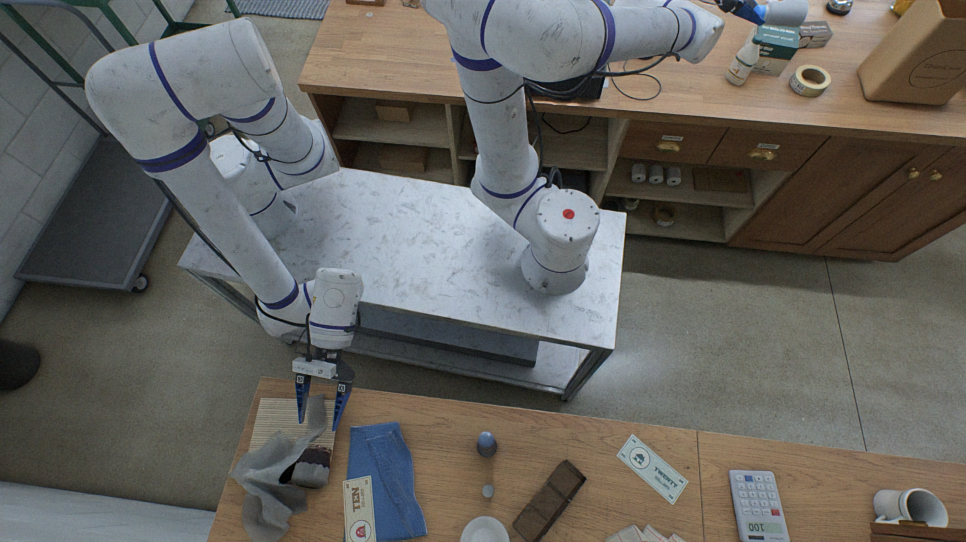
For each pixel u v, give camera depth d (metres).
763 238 2.155
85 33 2.494
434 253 1.424
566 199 1.163
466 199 1.508
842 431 1.966
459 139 1.972
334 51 1.685
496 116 0.887
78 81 2.330
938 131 1.484
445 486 1.080
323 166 1.309
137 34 2.817
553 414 1.146
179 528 1.352
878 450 1.932
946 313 2.184
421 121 1.929
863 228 1.980
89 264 2.180
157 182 0.849
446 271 1.397
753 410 2.008
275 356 2.143
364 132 1.908
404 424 1.141
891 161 1.628
